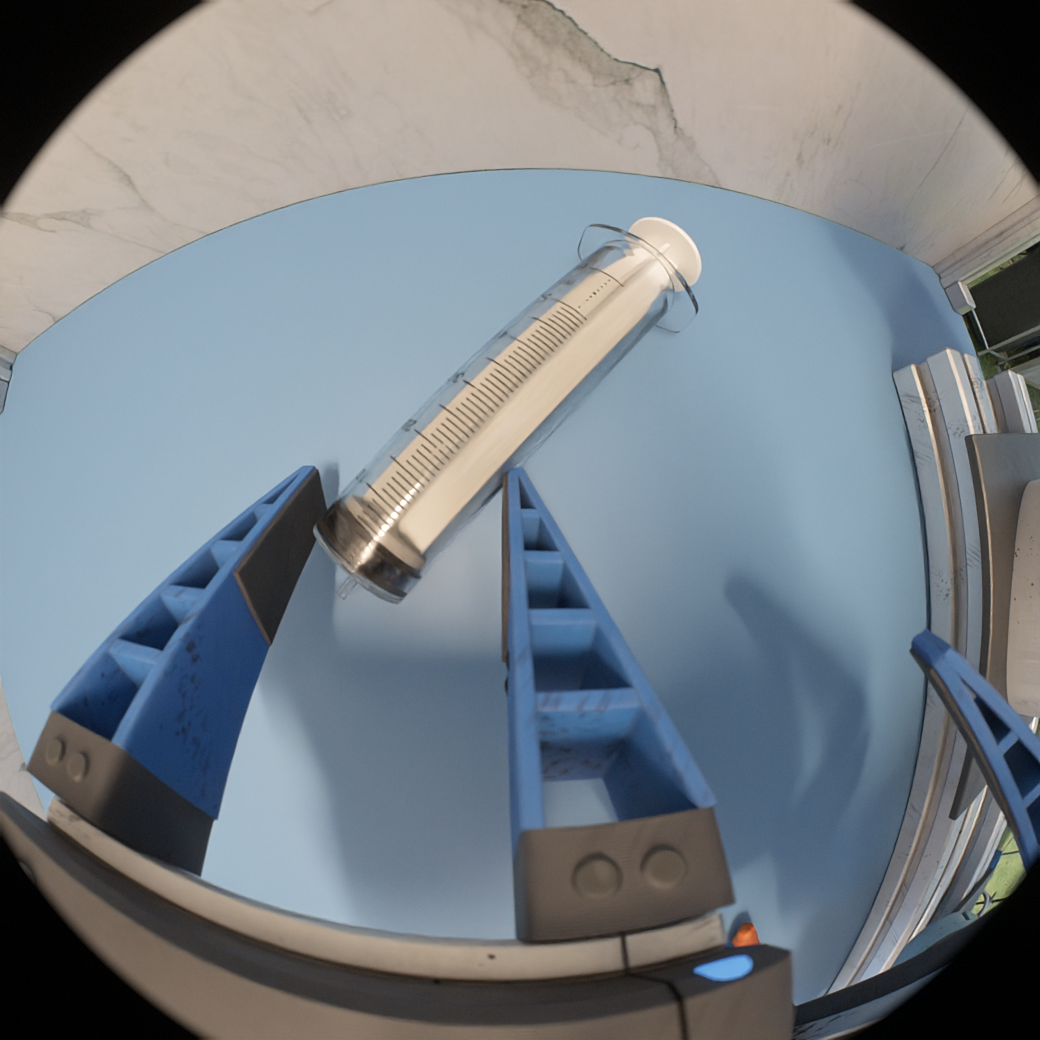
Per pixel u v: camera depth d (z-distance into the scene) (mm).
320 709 113
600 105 103
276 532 80
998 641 93
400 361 125
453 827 113
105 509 108
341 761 112
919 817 118
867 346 148
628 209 140
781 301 143
